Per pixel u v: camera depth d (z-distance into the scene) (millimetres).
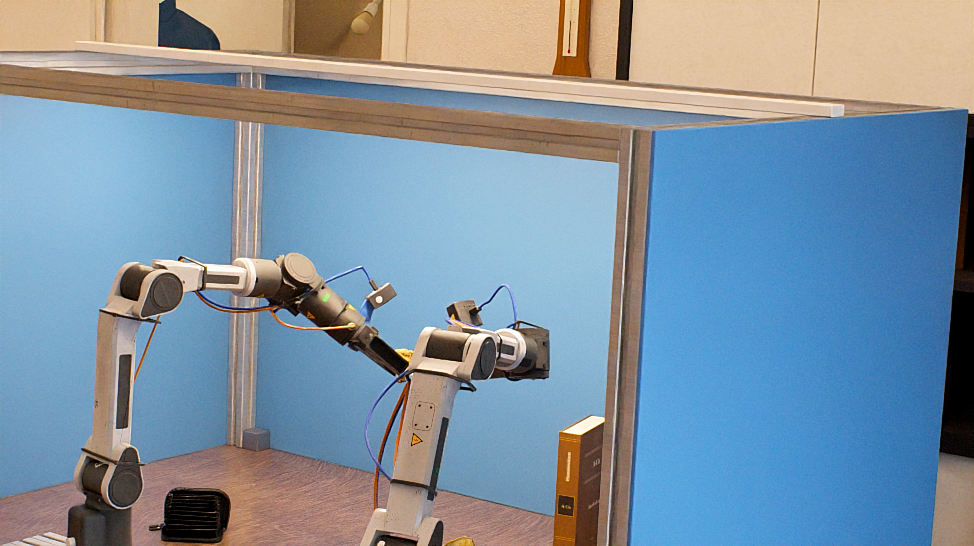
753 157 2291
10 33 4975
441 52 4339
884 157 2593
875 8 3309
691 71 3529
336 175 3534
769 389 2404
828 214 2476
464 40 4299
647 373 2153
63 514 3194
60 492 3325
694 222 2196
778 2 3414
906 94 3292
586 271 3230
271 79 3605
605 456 2182
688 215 2182
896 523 2790
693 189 2184
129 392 2752
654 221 2123
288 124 2415
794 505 2505
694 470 2272
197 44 5511
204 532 3123
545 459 3318
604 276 3210
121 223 3415
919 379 2790
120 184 3401
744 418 2359
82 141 3316
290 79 3577
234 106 2478
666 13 3548
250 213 3625
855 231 2548
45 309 3298
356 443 3568
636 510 2173
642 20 3579
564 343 3271
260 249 3661
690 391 2239
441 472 3456
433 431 2472
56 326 3323
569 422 3281
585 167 3212
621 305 2150
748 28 3453
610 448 2177
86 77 2622
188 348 3594
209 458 3601
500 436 3370
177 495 3126
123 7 4916
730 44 3478
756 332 2355
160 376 3544
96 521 2748
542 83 2718
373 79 3409
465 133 2255
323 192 3556
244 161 3611
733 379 2322
